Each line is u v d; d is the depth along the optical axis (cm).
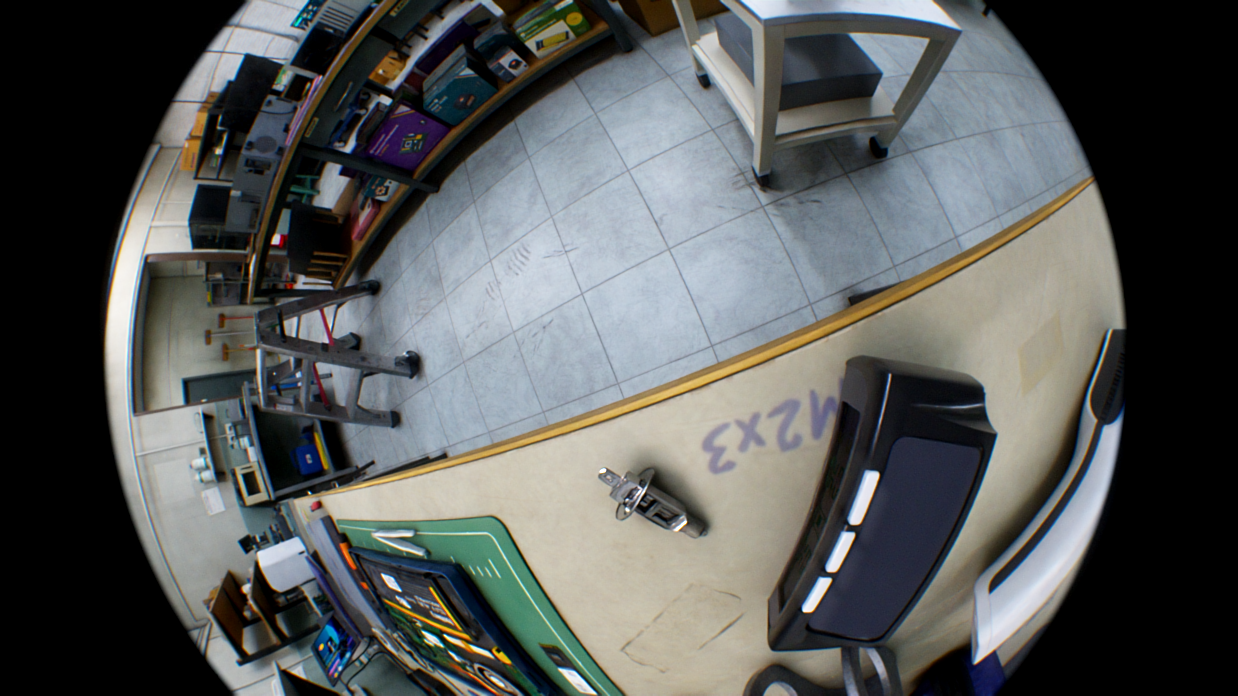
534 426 107.8
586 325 97.1
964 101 33.9
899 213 58.9
